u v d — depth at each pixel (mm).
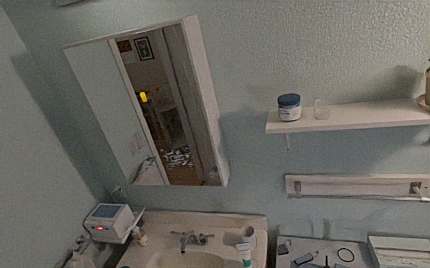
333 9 712
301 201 1111
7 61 996
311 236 1210
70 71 1071
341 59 773
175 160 996
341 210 1079
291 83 851
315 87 837
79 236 1251
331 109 822
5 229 956
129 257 1262
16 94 1018
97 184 1387
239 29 805
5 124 974
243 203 1213
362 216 1066
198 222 1335
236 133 1014
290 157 1006
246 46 827
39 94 1106
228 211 1271
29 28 1013
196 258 1239
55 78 1113
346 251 1111
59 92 1150
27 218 1030
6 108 981
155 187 1323
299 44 782
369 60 755
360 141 895
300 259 1108
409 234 1051
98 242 1371
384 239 1054
